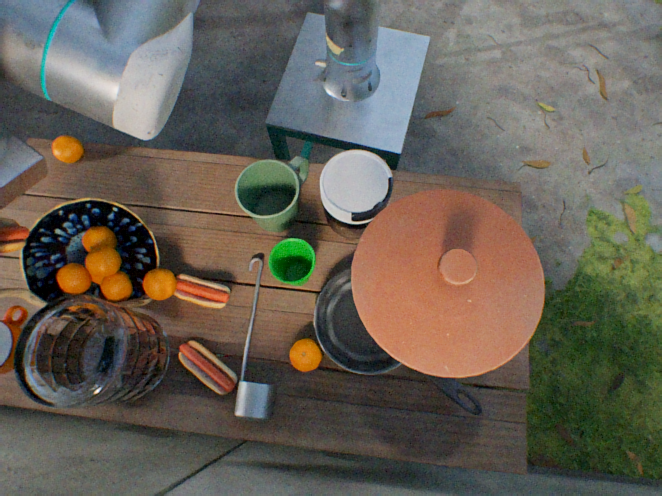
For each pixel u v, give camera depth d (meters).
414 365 0.469
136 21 0.348
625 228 1.662
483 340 0.470
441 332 0.470
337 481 0.910
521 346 0.473
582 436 1.434
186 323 0.821
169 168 0.926
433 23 1.995
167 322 0.823
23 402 0.782
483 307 0.475
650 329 1.540
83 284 0.769
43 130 1.858
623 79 1.879
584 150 1.767
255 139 1.819
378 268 0.498
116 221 0.823
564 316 1.561
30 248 0.737
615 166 1.747
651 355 1.511
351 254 0.857
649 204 1.691
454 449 0.743
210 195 0.904
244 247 0.866
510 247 0.502
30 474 0.675
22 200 0.910
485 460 0.737
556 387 1.482
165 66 0.361
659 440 1.424
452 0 2.037
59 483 0.652
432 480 1.033
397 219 0.518
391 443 0.749
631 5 2.011
